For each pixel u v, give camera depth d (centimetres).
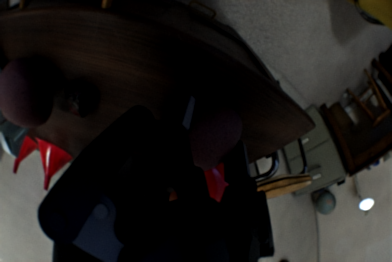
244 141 20.2
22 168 18.9
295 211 85.3
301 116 15.5
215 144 9.6
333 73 64.8
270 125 16.9
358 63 49.8
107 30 6.0
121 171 18.8
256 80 10.7
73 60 7.0
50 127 13.7
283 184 28.9
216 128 9.6
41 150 16.9
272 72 71.2
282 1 35.4
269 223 8.1
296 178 32.9
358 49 40.3
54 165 19.1
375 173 49.5
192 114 8.4
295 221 78.9
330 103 93.9
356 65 52.1
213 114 10.0
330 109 97.9
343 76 64.8
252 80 10.7
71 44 5.8
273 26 47.3
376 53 32.6
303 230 78.0
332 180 65.2
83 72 8.2
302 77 72.4
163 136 6.2
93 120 13.6
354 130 83.4
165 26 7.0
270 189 30.5
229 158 12.2
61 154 20.8
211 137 9.5
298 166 97.0
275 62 65.1
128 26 6.2
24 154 14.4
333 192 91.8
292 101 13.8
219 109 10.3
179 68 9.5
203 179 5.2
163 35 7.2
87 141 18.0
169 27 7.1
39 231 13.1
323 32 42.4
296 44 53.4
